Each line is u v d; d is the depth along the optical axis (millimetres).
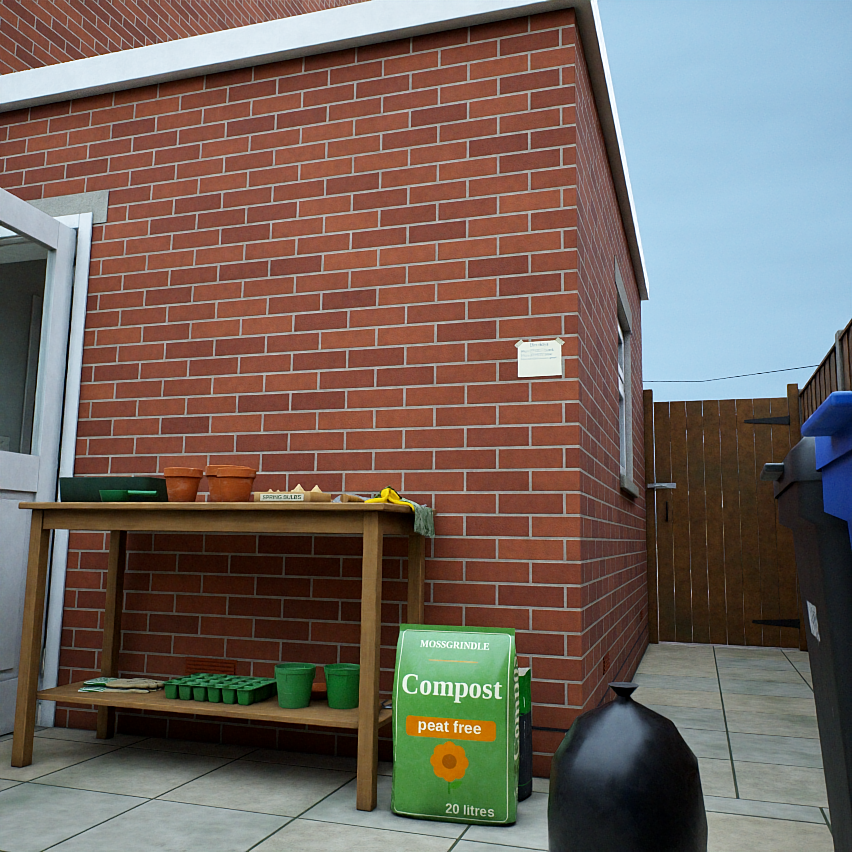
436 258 2935
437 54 3049
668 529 6086
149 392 3236
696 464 6088
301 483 2976
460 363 2851
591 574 2892
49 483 3264
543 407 2738
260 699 2604
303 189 3147
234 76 3323
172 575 3089
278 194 3179
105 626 3037
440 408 2851
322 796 2359
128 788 2407
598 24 3116
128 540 3171
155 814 2186
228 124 3299
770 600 5806
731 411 6064
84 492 2771
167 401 3204
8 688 3026
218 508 2475
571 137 2841
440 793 2166
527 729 2390
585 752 1628
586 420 2887
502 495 2740
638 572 5208
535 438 2732
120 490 2630
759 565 5861
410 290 2949
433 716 2200
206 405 3147
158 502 2547
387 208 3024
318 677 2852
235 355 3138
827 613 985
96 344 3350
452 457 2812
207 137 3322
